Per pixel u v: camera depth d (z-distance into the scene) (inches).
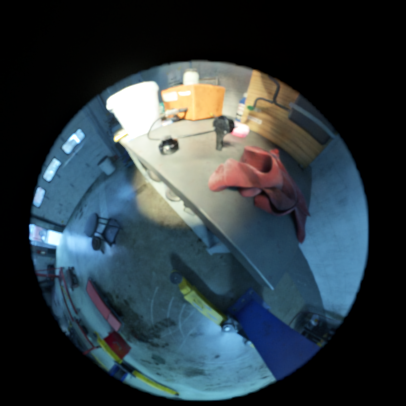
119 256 37.93
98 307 24.93
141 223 42.22
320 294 15.29
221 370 17.43
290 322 25.28
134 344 23.12
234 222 4.70
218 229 4.70
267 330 13.60
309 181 6.16
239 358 20.93
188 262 37.77
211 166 5.75
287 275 34.47
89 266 35.24
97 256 37.35
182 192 5.19
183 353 23.93
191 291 28.42
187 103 6.08
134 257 38.03
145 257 38.14
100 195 49.29
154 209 43.98
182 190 5.21
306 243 18.47
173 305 32.80
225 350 24.34
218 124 4.09
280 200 3.38
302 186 5.73
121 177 52.35
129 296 32.83
